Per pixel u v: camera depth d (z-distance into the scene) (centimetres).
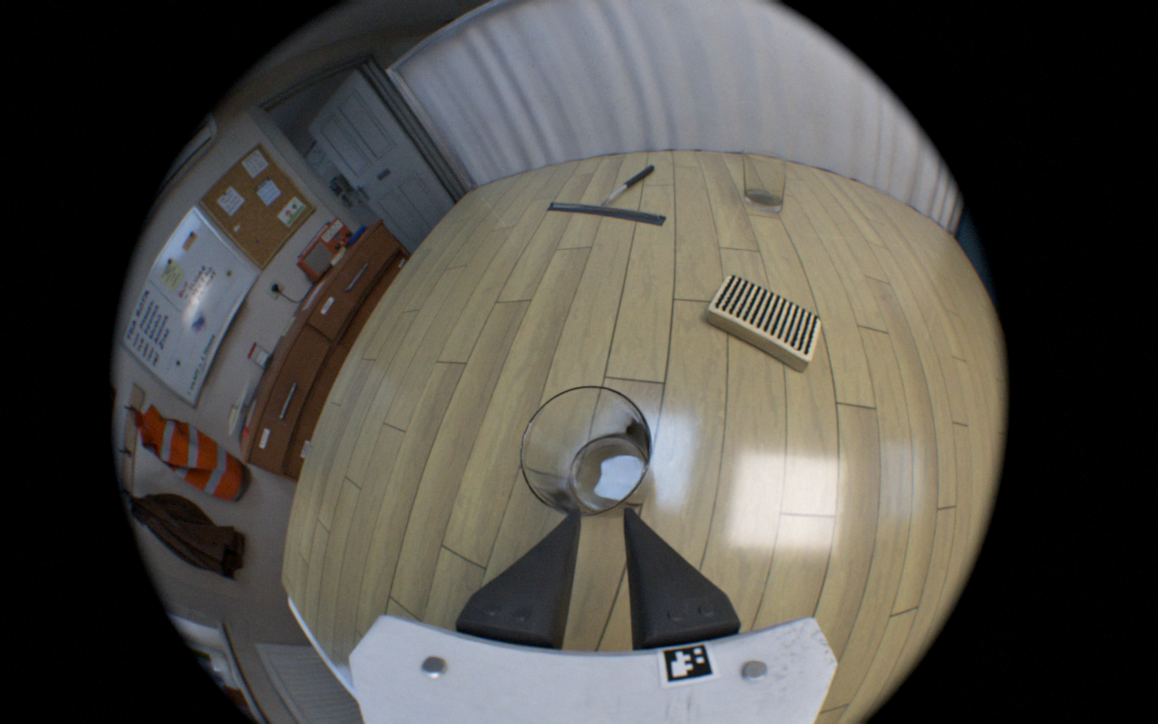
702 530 19.8
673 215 38.0
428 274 55.2
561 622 6.8
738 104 31.7
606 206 42.9
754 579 16.1
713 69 25.3
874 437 15.6
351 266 93.6
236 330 68.8
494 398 33.0
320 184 87.6
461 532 26.8
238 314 68.2
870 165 20.8
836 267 24.0
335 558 30.8
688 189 40.6
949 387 9.9
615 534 22.2
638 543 9.9
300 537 35.9
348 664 21.1
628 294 33.3
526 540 24.4
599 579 20.8
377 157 145.8
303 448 84.5
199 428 51.0
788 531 16.7
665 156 50.3
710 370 25.6
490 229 54.9
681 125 43.9
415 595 24.7
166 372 30.2
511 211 56.2
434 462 32.0
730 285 25.9
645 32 21.6
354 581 27.9
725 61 21.8
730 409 23.3
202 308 46.7
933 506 7.8
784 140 33.4
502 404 32.2
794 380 21.8
